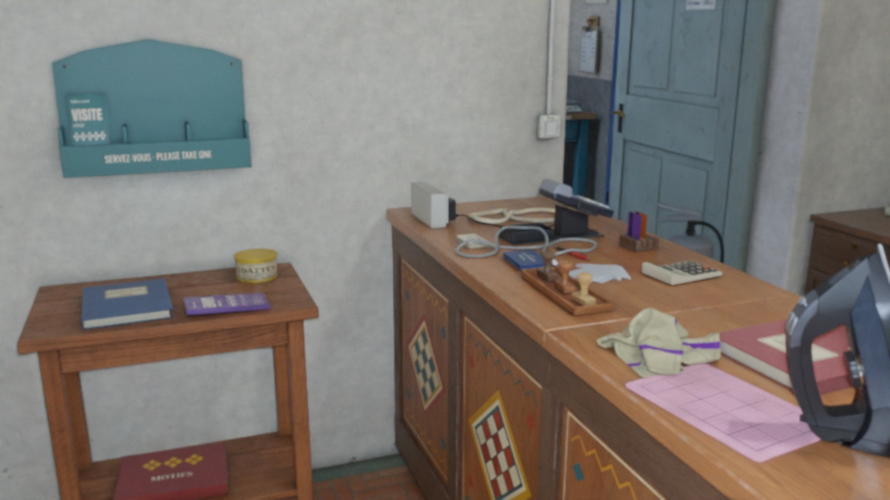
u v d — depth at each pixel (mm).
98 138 2160
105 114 2164
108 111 2190
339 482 2652
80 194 2236
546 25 2593
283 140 2394
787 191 3209
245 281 2283
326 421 2697
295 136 2403
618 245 2093
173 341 2023
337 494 2585
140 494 2168
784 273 3270
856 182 3258
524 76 2614
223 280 2303
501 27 2541
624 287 1760
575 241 2129
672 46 3831
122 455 2480
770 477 1024
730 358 1386
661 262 1946
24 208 2195
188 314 1997
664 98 3933
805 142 3110
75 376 2270
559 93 2675
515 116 2641
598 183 5861
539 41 2599
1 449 2345
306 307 2089
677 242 3305
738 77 3376
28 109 2133
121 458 2350
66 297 2154
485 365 1902
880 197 3329
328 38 2359
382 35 2414
